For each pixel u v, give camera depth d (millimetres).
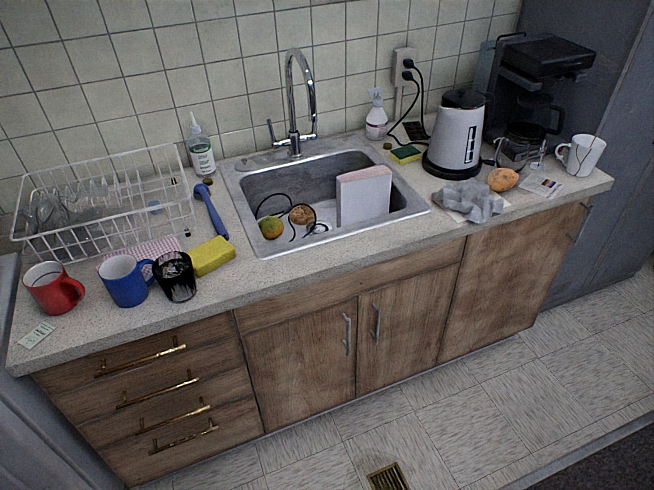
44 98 1137
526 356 1896
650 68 1283
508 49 1257
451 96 1228
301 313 1184
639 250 2033
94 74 1147
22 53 1061
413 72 1467
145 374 1097
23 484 977
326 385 1473
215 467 1589
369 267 1173
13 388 973
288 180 1434
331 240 1127
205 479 1560
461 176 1299
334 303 1214
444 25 1444
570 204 1358
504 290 1537
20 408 979
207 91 1284
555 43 1261
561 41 1272
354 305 1254
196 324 1056
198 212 1229
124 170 1264
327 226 1435
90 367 1011
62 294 941
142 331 951
